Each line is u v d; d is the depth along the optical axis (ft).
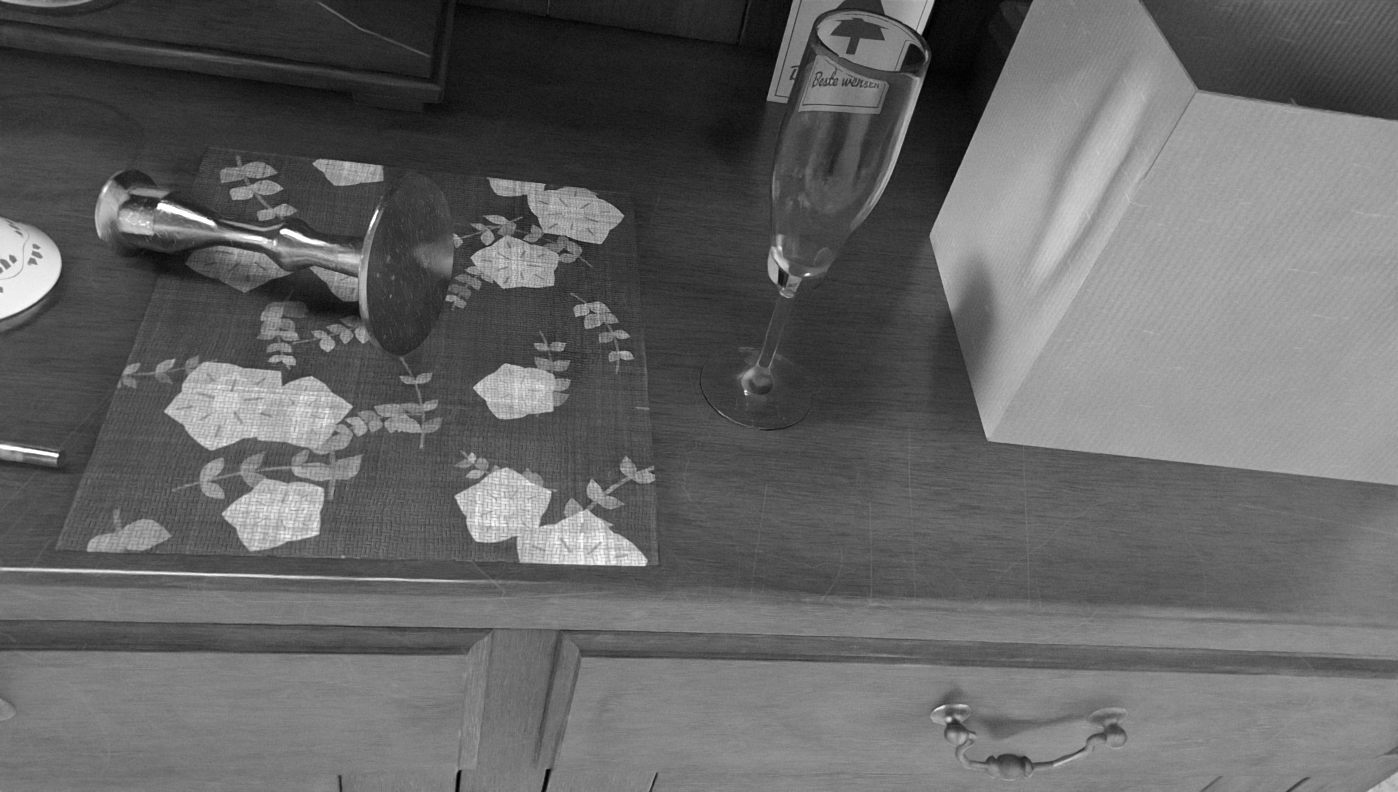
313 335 1.778
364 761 1.953
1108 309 1.702
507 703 1.947
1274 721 2.161
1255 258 1.637
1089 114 1.699
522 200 2.129
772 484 1.756
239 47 2.139
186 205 1.744
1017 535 1.785
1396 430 1.940
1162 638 1.787
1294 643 1.837
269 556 1.491
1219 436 1.935
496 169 2.189
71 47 2.090
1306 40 2.030
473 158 2.199
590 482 1.679
